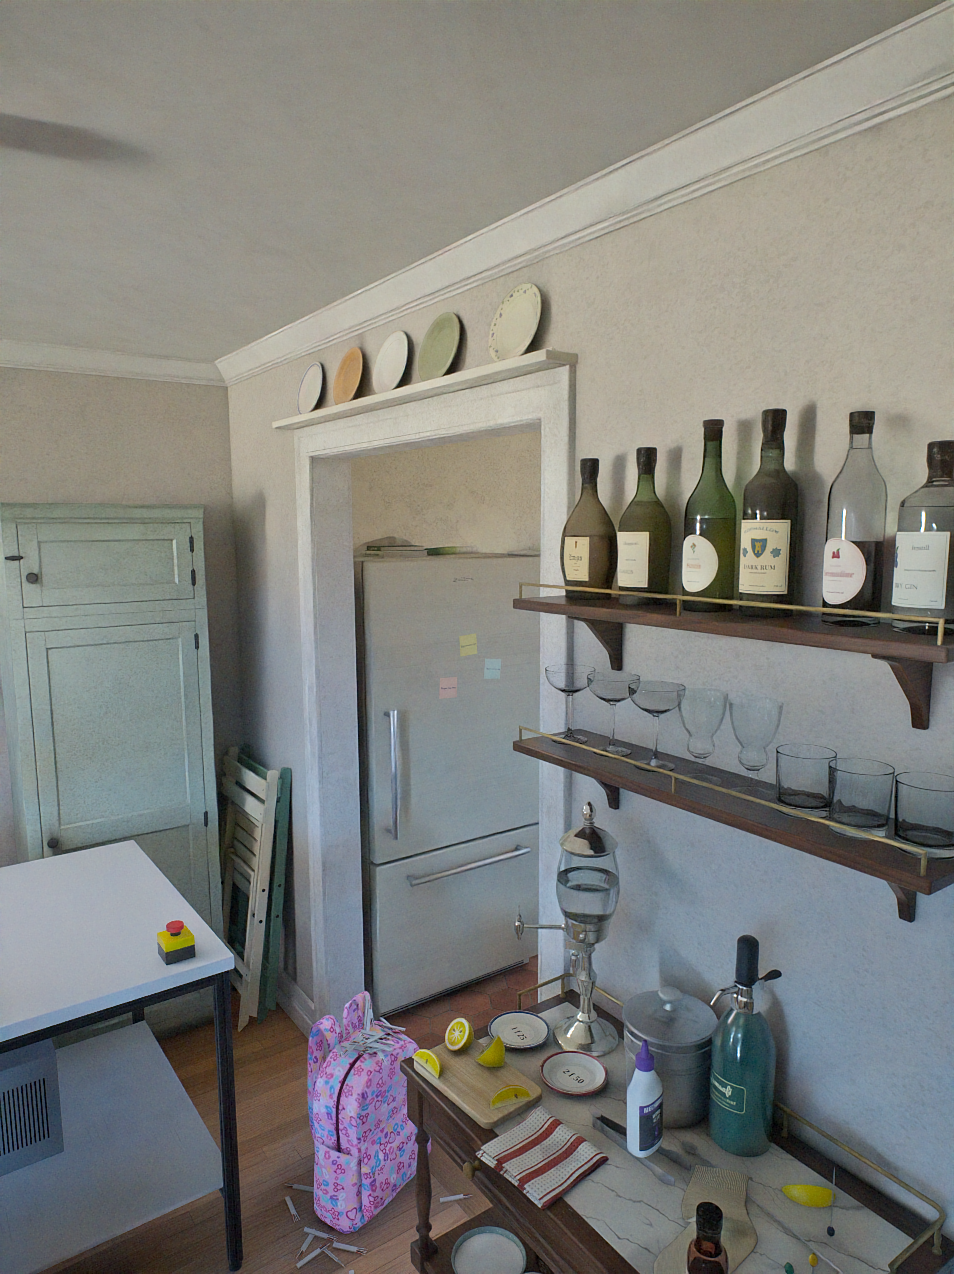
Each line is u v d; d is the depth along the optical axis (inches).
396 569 113.90
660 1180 49.86
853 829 41.89
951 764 44.17
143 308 92.69
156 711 111.85
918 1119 47.32
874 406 45.91
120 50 42.42
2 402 110.42
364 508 142.20
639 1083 50.63
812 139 46.97
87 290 85.50
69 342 109.59
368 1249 85.17
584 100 47.69
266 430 116.08
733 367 53.11
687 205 54.95
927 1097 46.78
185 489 125.02
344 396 93.93
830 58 43.48
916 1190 46.66
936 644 37.87
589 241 62.48
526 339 67.62
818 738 50.43
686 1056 53.25
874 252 45.20
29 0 38.35
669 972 62.14
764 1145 51.68
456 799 124.01
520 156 54.91
